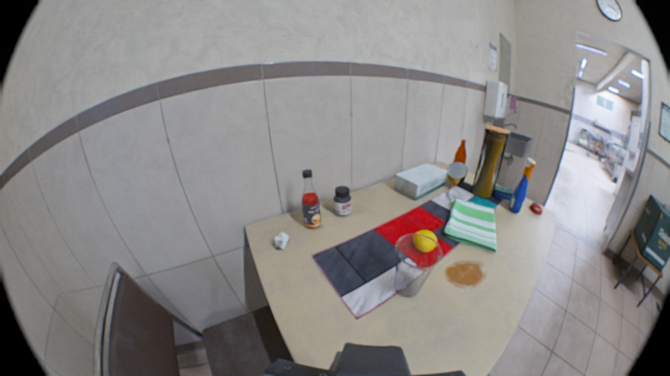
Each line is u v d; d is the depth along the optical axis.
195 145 0.483
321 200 0.789
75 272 0.292
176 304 0.599
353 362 0.066
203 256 0.608
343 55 0.602
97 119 0.284
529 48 1.231
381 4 0.578
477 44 0.916
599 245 0.935
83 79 0.210
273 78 0.527
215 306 0.707
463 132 1.191
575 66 0.847
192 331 0.473
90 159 0.299
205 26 0.368
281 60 0.516
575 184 2.177
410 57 0.741
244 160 0.578
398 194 0.801
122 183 0.385
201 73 0.419
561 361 0.366
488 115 1.241
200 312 0.675
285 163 0.653
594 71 2.511
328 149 0.717
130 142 0.370
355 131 0.747
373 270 0.473
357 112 0.719
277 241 0.536
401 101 0.807
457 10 0.769
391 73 0.726
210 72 0.431
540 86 1.297
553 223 0.521
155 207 0.467
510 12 1.116
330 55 0.581
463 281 0.407
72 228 0.282
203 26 0.365
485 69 1.107
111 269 0.263
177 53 0.360
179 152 0.464
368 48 0.634
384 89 0.739
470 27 0.872
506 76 1.357
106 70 0.253
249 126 0.548
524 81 1.441
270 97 0.546
